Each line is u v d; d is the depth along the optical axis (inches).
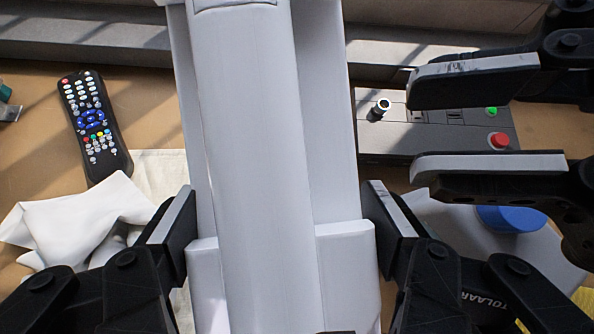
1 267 13.12
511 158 2.86
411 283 2.44
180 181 15.01
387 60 16.23
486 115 14.89
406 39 16.85
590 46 2.98
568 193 2.73
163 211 3.75
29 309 2.23
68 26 15.50
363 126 14.16
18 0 15.85
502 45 17.22
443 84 3.57
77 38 15.28
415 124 14.41
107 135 14.70
